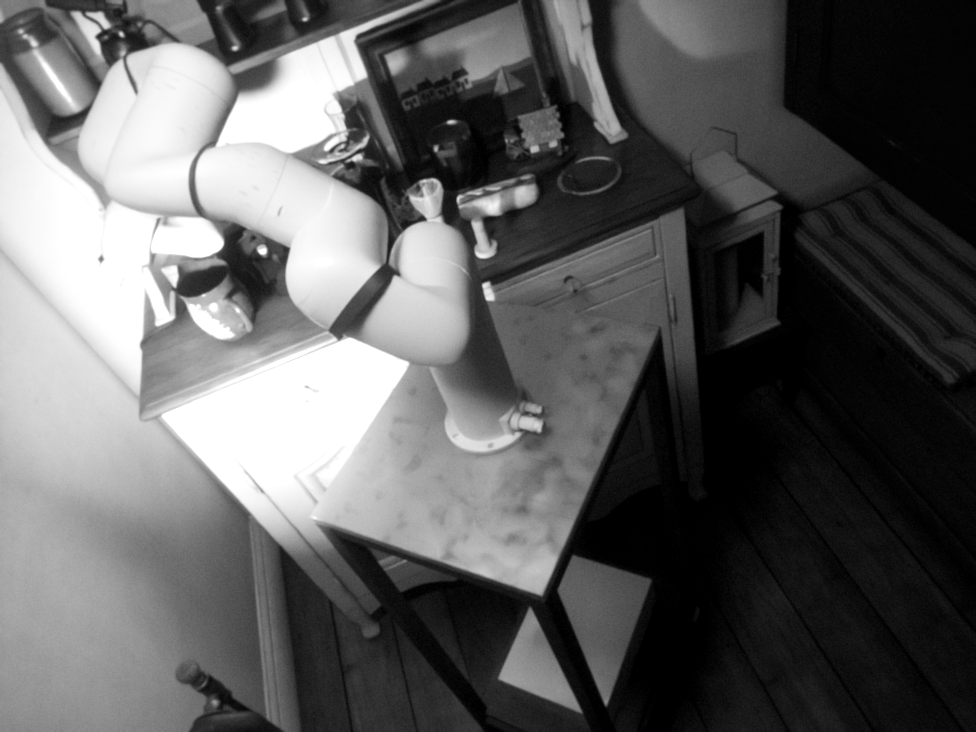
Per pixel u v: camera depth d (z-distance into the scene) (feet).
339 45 4.481
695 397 5.658
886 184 6.304
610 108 4.718
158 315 4.622
